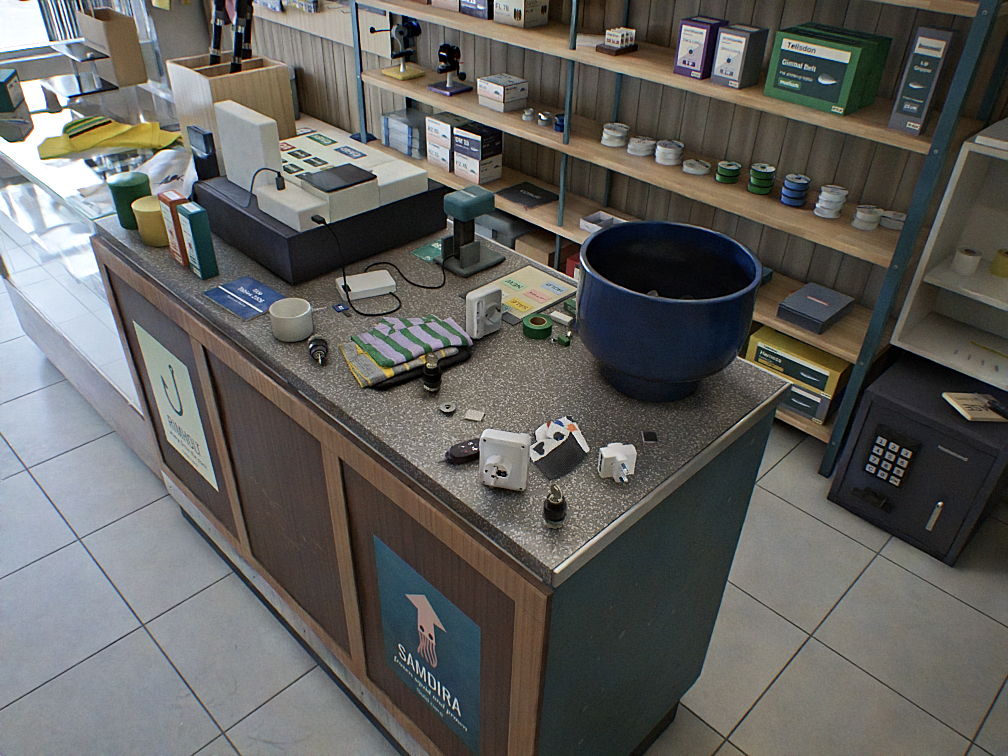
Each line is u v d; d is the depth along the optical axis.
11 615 1.997
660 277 1.377
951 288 2.074
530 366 1.349
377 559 1.339
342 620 1.602
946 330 2.271
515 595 1.038
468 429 1.206
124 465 2.460
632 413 1.251
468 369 1.336
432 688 1.397
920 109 1.927
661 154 2.607
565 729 1.280
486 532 1.066
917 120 1.942
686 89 2.317
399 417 1.225
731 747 1.771
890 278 2.108
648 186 2.927
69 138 2.102
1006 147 1.854
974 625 2.064
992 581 2.187
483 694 1.253
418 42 3.502
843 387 2.484
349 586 1.475
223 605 2.042
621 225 1.305
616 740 1.527
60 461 2.466
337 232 1.564
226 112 1.582
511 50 3.136
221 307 1.476
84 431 2.586
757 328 2.836
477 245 1.601
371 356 1.328
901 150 2.249
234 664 1.903
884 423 2.193
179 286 1.537
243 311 1.455
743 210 2.343
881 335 2.218
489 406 1.254
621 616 1.238
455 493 1.092
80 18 2.584
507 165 3.413
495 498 1.086
